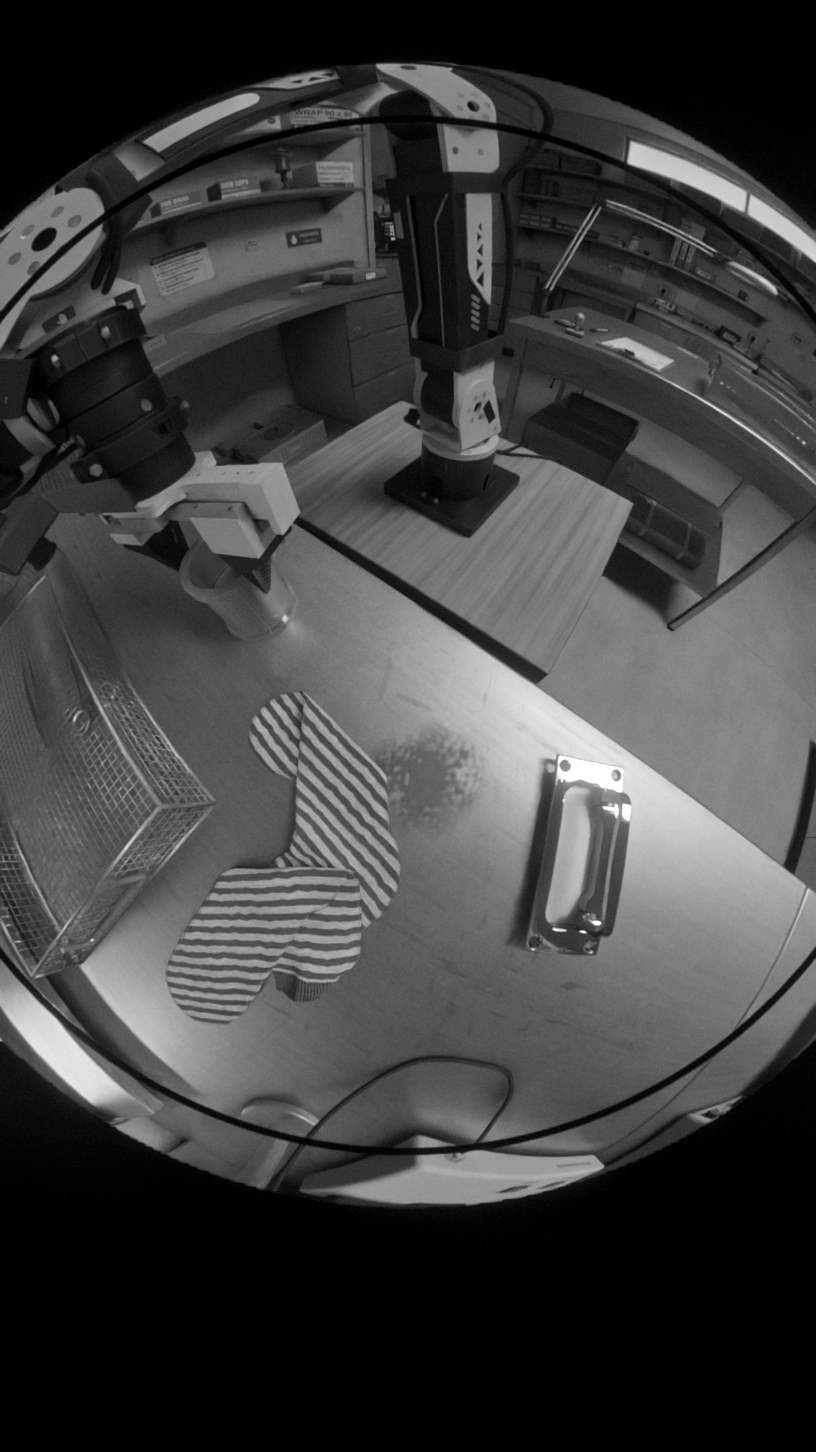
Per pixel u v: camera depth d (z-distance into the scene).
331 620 0.298
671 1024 0.123
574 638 1.301
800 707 1.108
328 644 0.287
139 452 0.123
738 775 1.002
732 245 0.827
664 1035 0.118
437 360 0.237
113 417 0.106
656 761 1.060
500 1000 0.159
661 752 1.074
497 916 0.189
